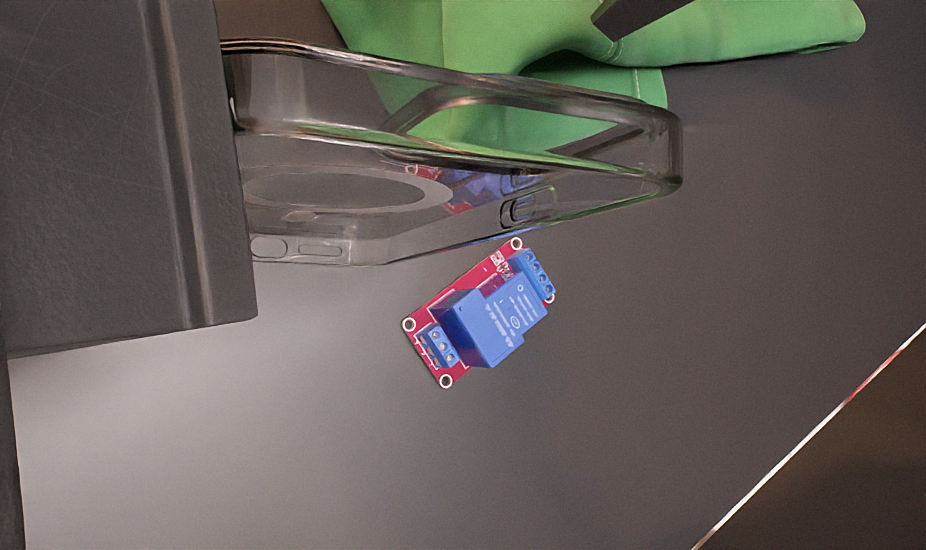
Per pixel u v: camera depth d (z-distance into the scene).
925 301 0.398
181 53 0.051
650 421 0.312
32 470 0.213
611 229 0.312
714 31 0.321
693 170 0.335
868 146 0.389
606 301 0.308
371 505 0.256
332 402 0.252
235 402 0.239
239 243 0.053
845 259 0.374
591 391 0.300
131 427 0.225
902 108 0.403
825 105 0.377
